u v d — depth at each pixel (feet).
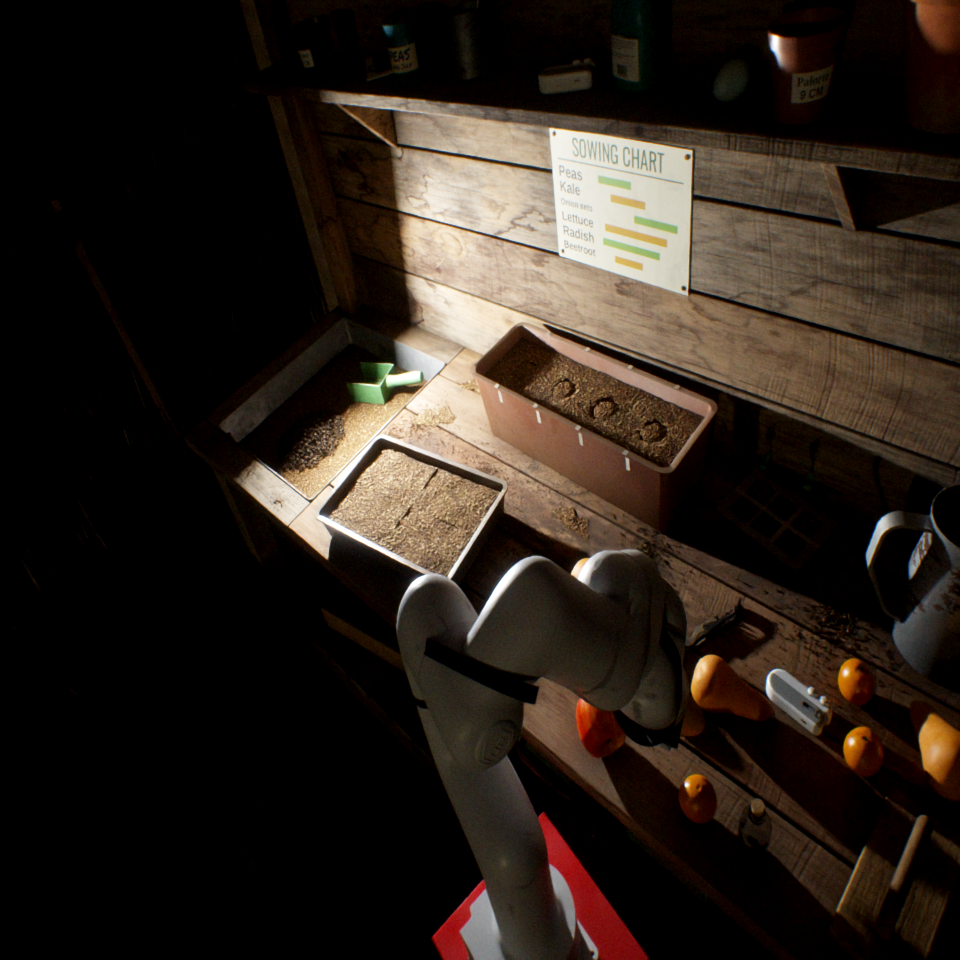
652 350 4.339
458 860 6.010
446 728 1.884
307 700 7.457
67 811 7.159
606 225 4.121
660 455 3.914
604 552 2.243
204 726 7.527
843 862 2.783
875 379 3.380
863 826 2.822
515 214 4.632
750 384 3.928
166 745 7.540
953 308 2.974
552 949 2.650
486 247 5.005
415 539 4.280
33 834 7.379
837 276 3.273
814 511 3.746
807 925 2.645
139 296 15.903
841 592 3.547
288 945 5.850
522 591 1.855
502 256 4.927
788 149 2.597
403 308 6.213
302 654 7.285
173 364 13.829
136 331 10.335
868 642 3.337
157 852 6.671
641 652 2.149
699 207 3.626
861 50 2.765
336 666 6.643
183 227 18.510
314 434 5.753
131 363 13.899
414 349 5.968
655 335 4.263
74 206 9.165
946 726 2.838
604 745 3.195
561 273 4.589
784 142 2.595
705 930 4.485
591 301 4.515
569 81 3.384
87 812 7.310
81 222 9.280
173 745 7.451
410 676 2.307
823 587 3.589
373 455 4.931
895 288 3.108
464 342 5.781
